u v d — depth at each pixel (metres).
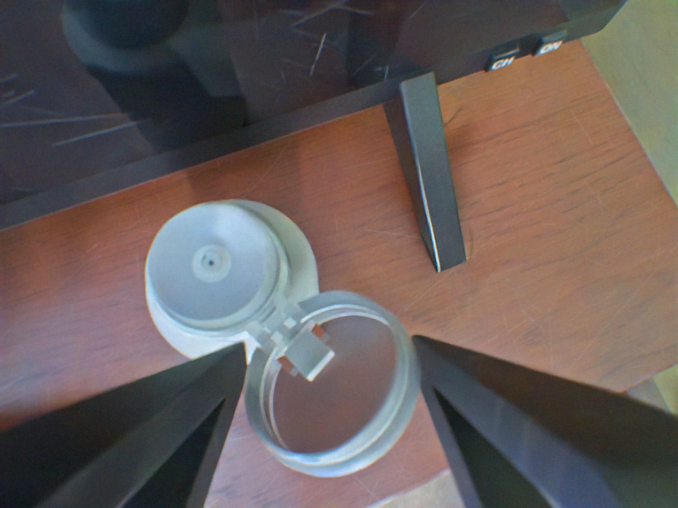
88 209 0.226
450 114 0.252
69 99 0.122
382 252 0.231
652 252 0.240
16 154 0.134
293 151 0.241
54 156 0.142
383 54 0.159
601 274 0.236
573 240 0.239
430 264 0.231
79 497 0.050
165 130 0.152
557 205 0.243
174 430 0.075
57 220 0.224
